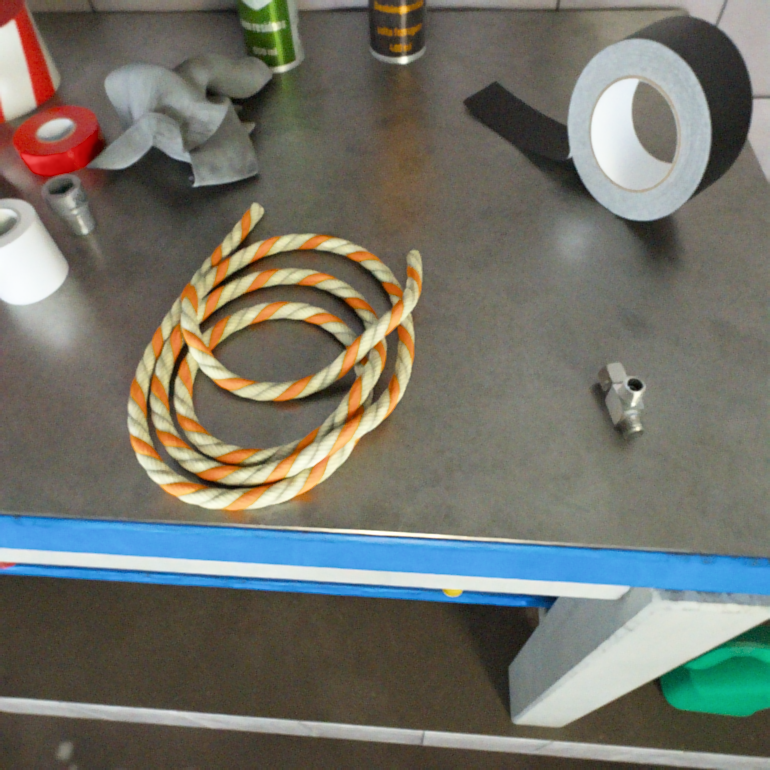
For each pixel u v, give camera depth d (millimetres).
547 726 869
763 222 465
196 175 489
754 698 754
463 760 1030
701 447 357
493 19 666
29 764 1049
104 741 1065
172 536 350
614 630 433
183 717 948
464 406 379
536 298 429
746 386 380
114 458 367
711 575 338
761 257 444
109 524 347
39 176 531
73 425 381
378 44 613
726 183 493
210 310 424
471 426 371
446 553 340
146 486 355
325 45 646
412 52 616
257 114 575
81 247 476
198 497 338
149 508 347
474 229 472
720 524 330
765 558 322
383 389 389
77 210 465
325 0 696
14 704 972
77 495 354
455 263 452
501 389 386
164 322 413
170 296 442
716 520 331
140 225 489
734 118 387
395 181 510
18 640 963
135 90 475
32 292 438
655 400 377
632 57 398
